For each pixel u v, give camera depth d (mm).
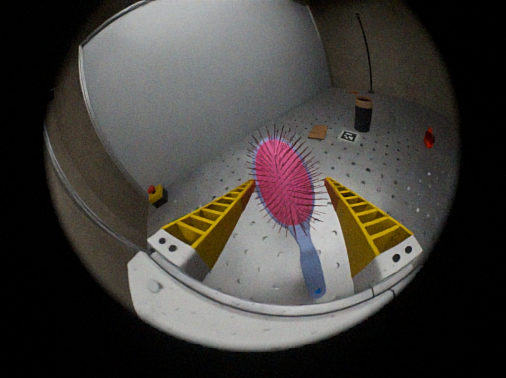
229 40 409
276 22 481
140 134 336
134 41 191
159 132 382
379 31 361
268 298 85
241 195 90
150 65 280
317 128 465
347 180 239
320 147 375
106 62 143
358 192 199
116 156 281
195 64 379
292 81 680
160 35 247
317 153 358
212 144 527
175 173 461
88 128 210
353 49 790
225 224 63
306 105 721
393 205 118
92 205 185
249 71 514
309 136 439
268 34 489
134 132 319
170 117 393
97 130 192
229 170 431
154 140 377
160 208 345
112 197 352
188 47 335
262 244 192
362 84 964
